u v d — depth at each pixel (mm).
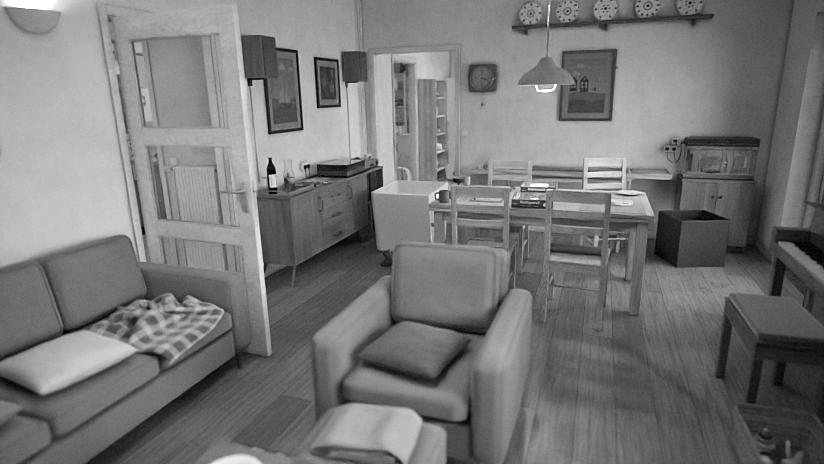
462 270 2487
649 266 4757
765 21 4830
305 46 5029
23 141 2629
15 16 2519
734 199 4964
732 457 2272
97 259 2742
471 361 2275
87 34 2913
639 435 2429
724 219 4681
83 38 2892
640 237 3579
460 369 2196
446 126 9368
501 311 2373
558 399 2725
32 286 2436
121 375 2231
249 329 3038
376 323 2514
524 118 5767
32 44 2638
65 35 2795
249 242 3041
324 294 4230
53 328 2505
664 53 5165
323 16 5307
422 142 8306
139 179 3257
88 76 2936
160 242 3333
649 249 5266
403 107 10249
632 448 2341
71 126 2862
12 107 2569
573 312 3796
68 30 2809
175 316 2645
